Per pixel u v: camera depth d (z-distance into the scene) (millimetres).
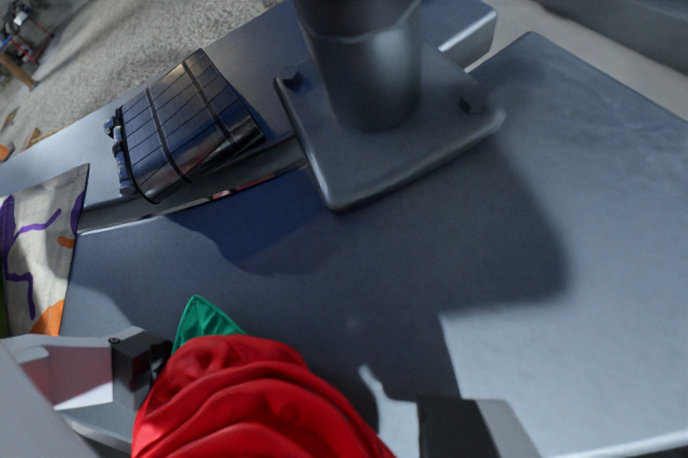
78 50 3360
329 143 70
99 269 103
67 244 125
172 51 1808
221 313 54
